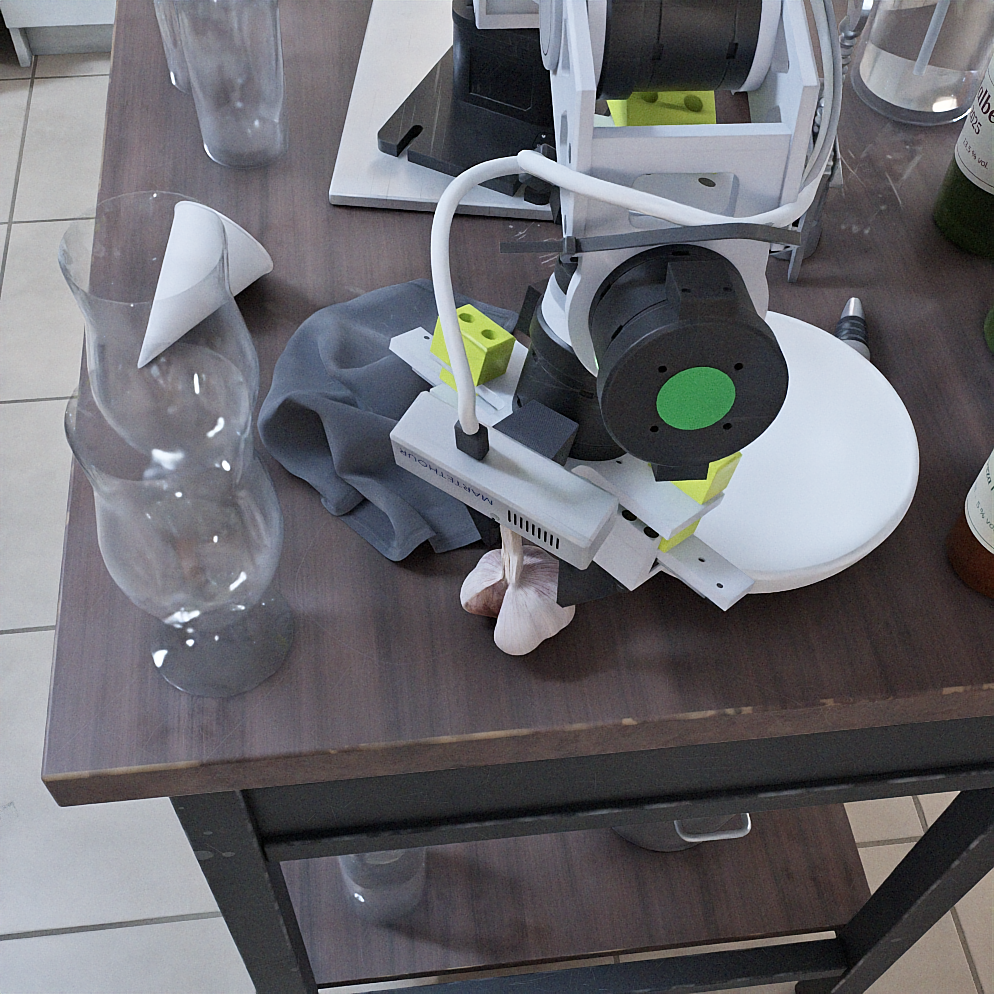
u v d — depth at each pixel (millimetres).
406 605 641
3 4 2210
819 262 801
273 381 716
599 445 517
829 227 822
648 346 391
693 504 517
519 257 797
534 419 497
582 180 396
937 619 645
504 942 1189
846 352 666
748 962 1201
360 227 810
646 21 401
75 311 1966
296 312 763
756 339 392
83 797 601
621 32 400
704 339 390
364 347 724
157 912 1414
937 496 692
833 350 671
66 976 1371
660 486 521
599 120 474
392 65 894
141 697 607
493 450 476
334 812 760
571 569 565
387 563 656
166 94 886
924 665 629
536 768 742
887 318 773
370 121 856
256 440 703
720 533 659
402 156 835
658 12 400
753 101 439
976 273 799
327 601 642
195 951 1390
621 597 648
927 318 774
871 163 862
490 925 1198
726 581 517
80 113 2259
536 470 472
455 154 822
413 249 799
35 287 1995
